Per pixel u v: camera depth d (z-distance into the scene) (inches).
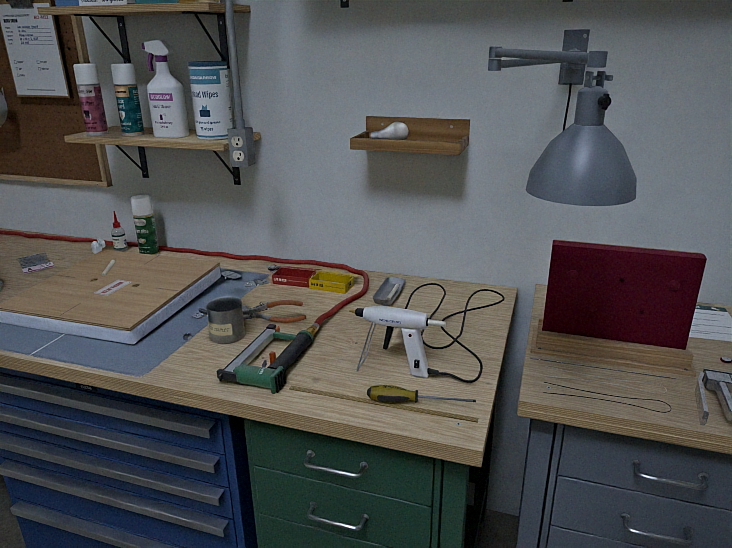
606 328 50.28
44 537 68.22
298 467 49.38
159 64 64.96
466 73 60.63
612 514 48.11
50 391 56.53
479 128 62.29
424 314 47.77
